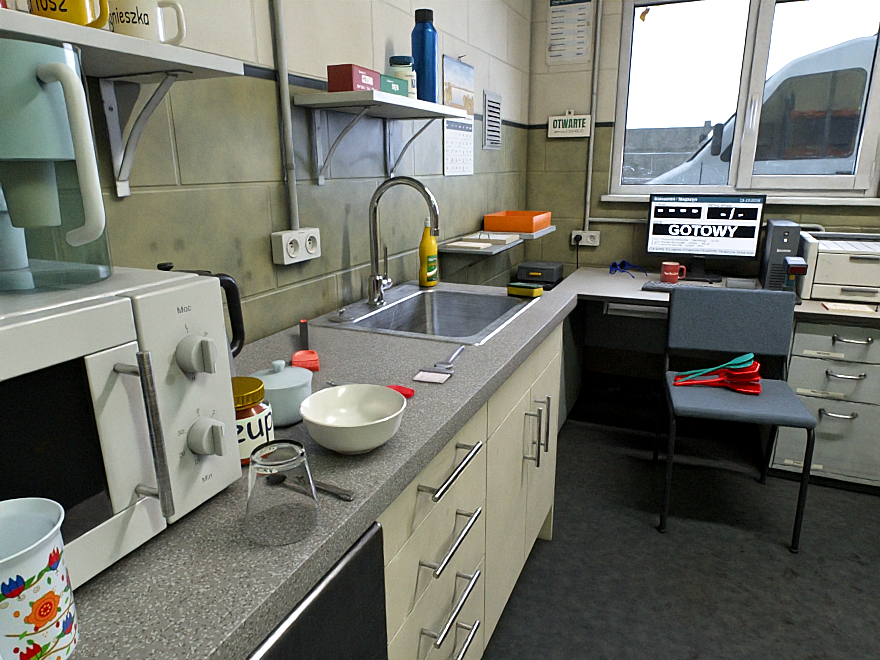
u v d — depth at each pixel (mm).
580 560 1941
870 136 2587
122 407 552
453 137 2235
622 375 3283
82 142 517
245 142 1249
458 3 2164
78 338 505
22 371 465
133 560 588
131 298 554
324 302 1579
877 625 1659
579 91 2995
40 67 515
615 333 3179
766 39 2651
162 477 551
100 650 479
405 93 1552
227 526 643
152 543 615
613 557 1955
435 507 1005
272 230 1357
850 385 2228
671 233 2833
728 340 2232
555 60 3002
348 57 1562
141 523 586
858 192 2674
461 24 2209
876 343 2158
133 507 575
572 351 2987
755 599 1762
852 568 1893
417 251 2068
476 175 2518
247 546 609
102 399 532
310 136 1449
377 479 737
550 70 3027
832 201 2631
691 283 2732
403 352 1239
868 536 2055
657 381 3211
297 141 1406
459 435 1077
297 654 591
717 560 1936
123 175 974
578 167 3093
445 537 1066
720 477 2449
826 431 2303
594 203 3106
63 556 413
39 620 390
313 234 1445
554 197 3185
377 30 1678
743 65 2731
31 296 545
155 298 573
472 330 1818
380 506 726
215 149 1175
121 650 478
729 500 2281
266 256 1348
